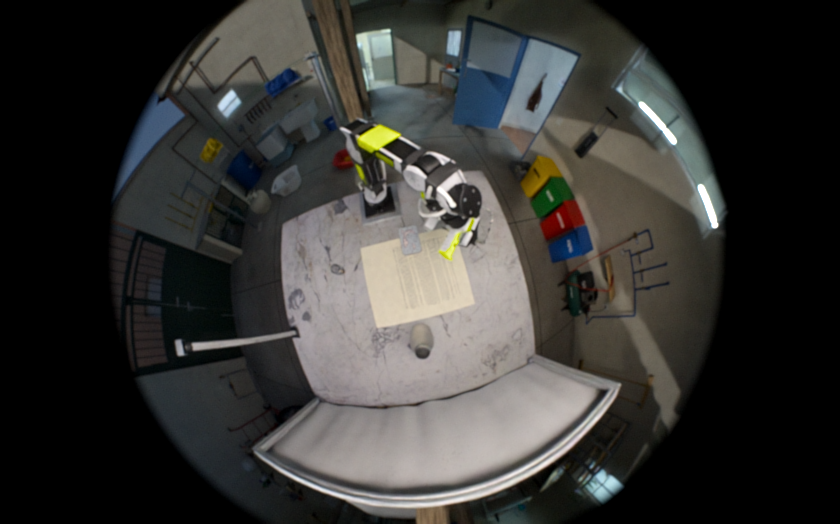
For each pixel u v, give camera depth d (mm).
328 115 1964
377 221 757
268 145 1414
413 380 600
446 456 181
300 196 1792
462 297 687
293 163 1988
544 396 281
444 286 699
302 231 769
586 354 932
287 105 1212
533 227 1648
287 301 680
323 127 2197
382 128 307
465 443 230
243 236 1696
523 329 640
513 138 2054
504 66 741
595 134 434
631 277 422
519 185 1786
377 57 1965
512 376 543
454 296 689
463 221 370
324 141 2065
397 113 2181
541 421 173
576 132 668
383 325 664
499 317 661
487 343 635
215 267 1104
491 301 680
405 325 664
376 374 607
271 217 1744
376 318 671
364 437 303
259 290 1495
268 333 1359
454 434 294
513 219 1669
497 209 781
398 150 297
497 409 364
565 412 137
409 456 203
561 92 466
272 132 1260
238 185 1672
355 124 314
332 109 762
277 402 1030
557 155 1151
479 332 649
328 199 1753
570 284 1241
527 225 1653
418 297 690
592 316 974
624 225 485
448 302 684
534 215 1685
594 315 959
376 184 575
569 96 414
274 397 1054
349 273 716
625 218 454
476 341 640
